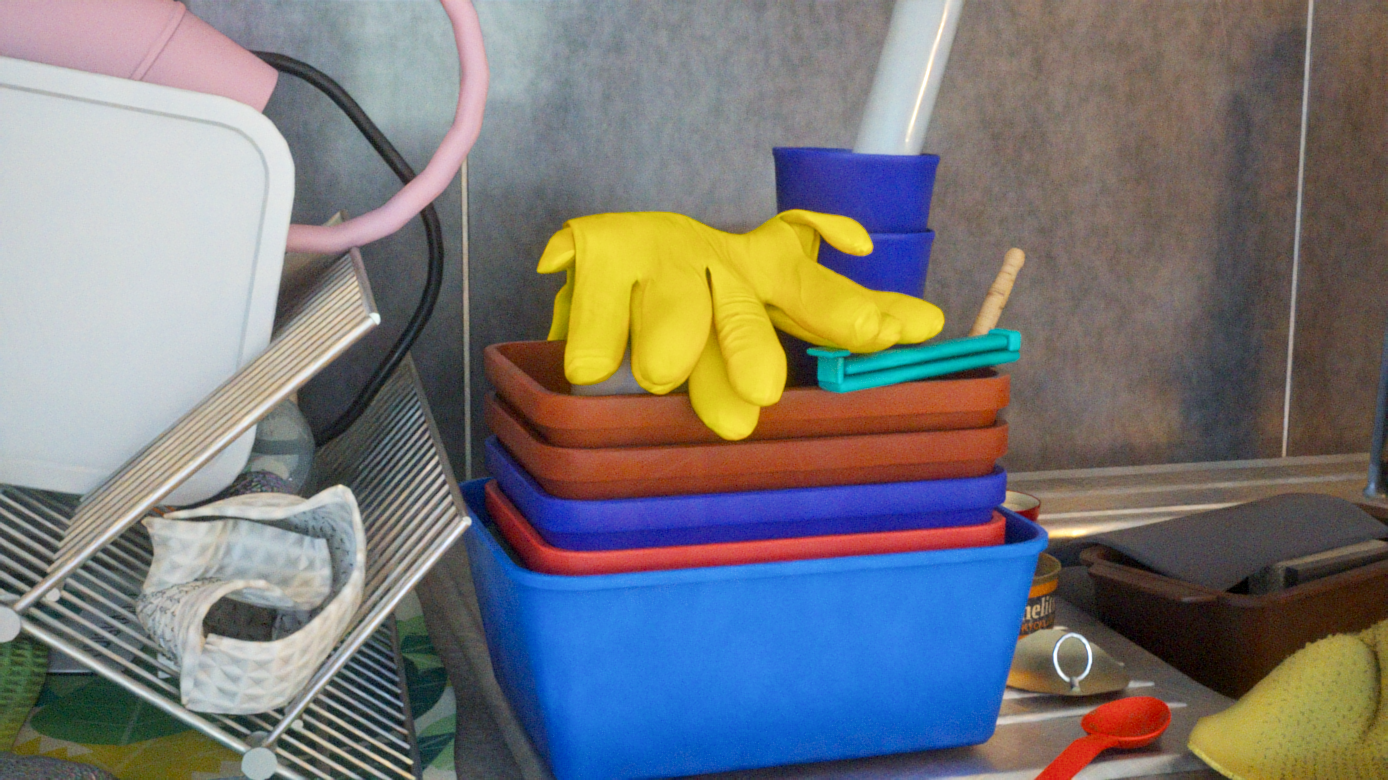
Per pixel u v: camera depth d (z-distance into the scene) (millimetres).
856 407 785
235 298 796
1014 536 847
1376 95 1401
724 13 1264
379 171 1223
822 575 778
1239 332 1404
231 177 788
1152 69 1351
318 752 738
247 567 767
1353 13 1385
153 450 775
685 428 770
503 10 1226
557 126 1248
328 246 881
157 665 718
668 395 761
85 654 677
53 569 687
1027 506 1268
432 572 1108
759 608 775
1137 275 1374
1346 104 1396
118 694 902
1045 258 1354
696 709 784
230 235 791
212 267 792
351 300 745
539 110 1243
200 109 779
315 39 1199
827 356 757
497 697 898
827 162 848
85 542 687
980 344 825
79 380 790
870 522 801
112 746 836
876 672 802
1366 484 1322
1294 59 1378
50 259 779
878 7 1290
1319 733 842
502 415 832
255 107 829
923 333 793
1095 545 1124
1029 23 1321
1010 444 1371
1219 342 1401
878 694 807
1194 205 1377
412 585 702
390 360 1037
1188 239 1380
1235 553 1066
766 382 726
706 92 1269
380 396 1043
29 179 772
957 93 1316
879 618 793
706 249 788
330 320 745
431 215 1023
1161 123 1359
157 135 779
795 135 1290
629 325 777
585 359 748
